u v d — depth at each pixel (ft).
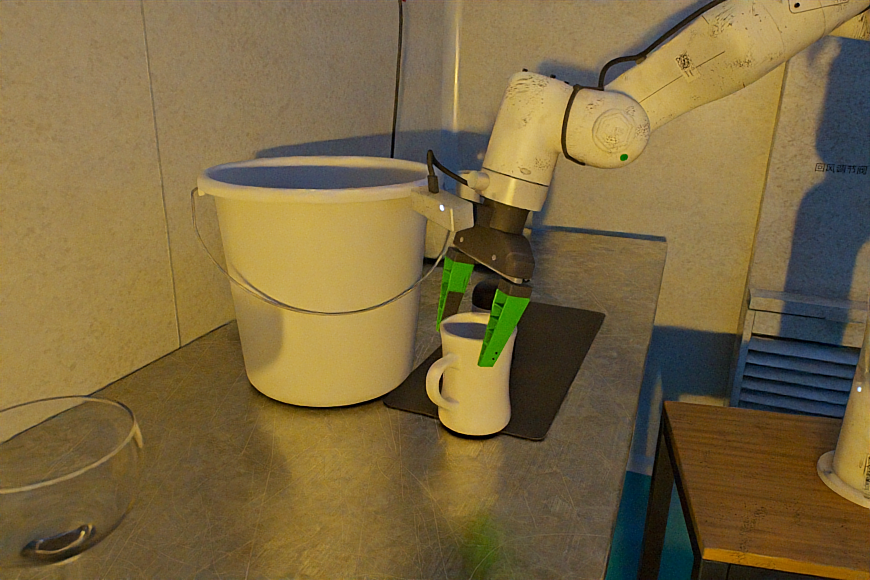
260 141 3.639
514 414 2.610
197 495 2.092
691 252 5.839
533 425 2.532
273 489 2.129
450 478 2.207
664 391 6.306
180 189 3.112
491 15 5.871
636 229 5.956
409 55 5.327
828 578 2.236
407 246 2.528
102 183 2.691
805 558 2.243
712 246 5.760
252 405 2.655
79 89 2.532
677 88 2.318
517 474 2.236
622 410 2.678
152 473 2.199
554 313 3.718
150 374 2.902
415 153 5.719
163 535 1.911
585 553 1.875
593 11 5.557
